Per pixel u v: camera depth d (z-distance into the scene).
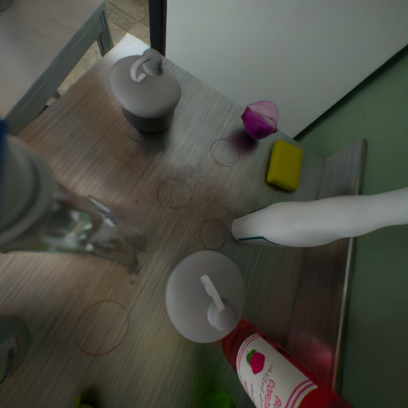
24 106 0.377
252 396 0.162
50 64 0.398
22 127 0.387
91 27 0.477
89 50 1.185
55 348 0.198
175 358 0.227
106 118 0.283
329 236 0.164
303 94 0.462
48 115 0.259
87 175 0.253
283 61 0.418
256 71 0.460
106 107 0.288
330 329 0.224
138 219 0.257
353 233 0.144
